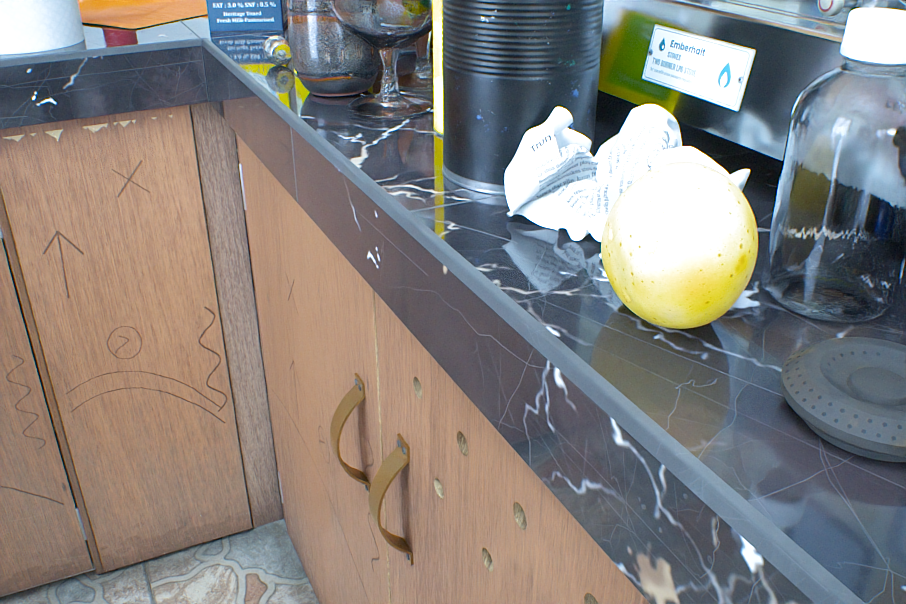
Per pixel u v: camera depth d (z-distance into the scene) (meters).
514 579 0.527
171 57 0.974
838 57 0.457
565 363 0.363
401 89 0.765
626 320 0.391
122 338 1.119
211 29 1.018
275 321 1.050
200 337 1.169
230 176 1.100
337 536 0.986
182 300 1.134
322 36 0.700
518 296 0.412
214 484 1.284
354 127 0.661
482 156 0.524
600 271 0.436
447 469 0.596
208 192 1.097
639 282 0.352
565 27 0.485
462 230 0.482
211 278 1.139
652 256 0.341
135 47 0.953
